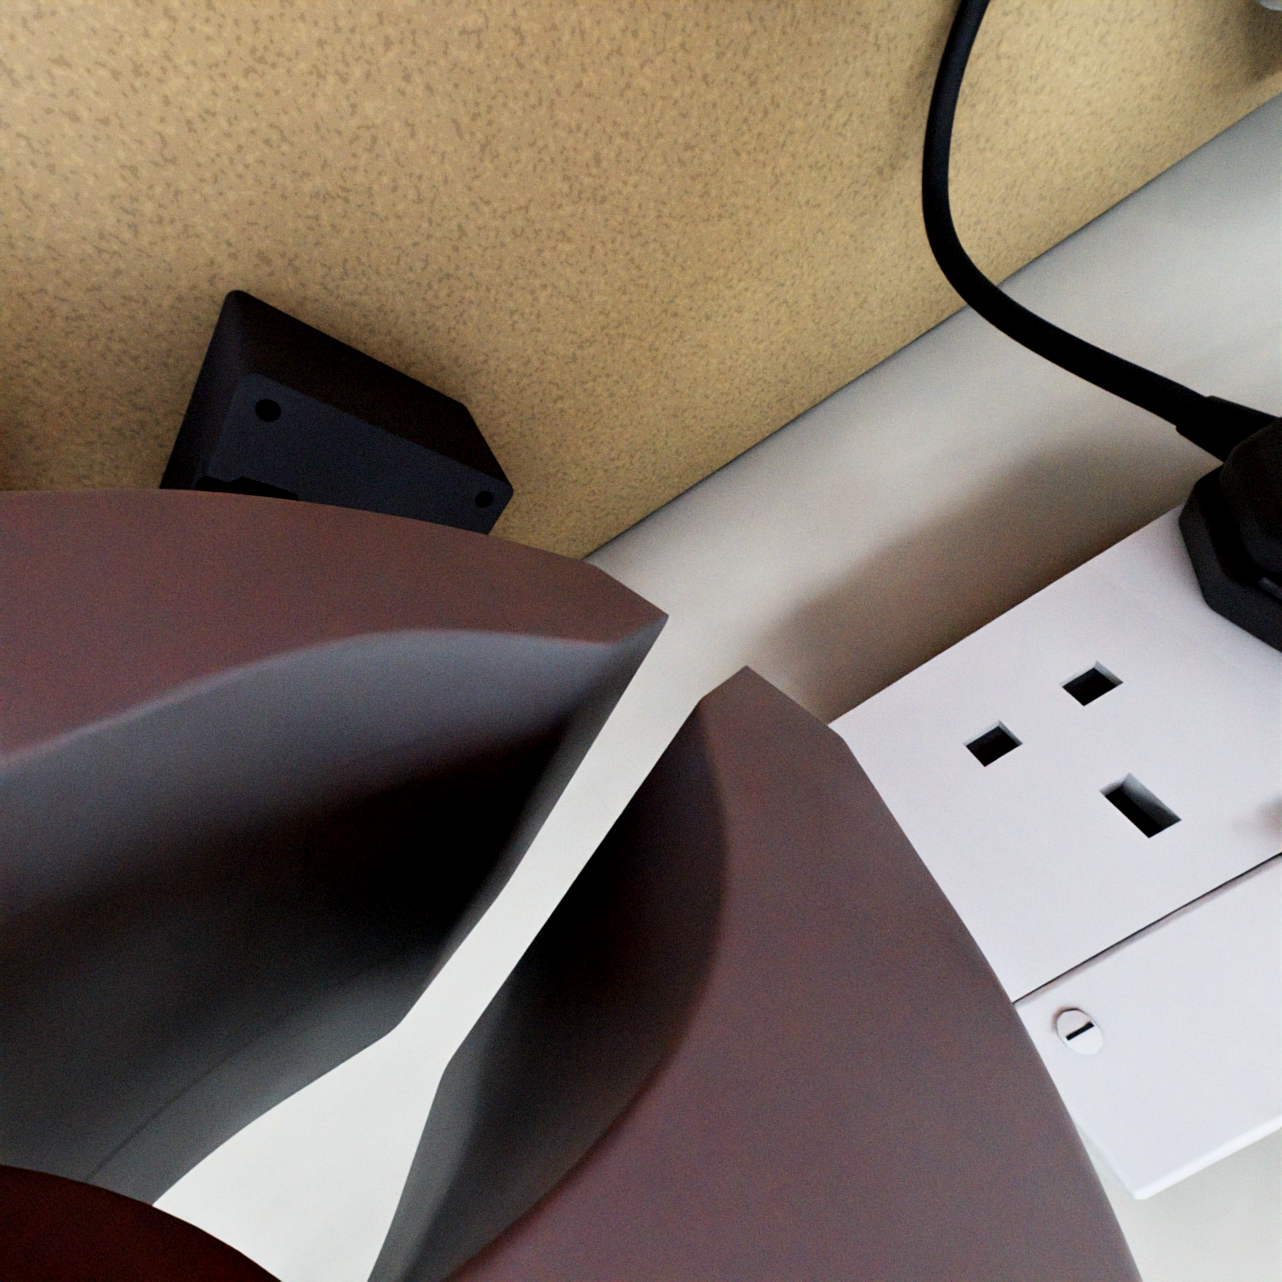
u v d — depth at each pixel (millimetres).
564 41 141
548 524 226
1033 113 195
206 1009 53
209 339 151
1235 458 122
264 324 141
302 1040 75
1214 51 206
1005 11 173
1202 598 133
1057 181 214
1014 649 141
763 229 185
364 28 128
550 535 230
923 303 225
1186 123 219
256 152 133
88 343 143
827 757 66
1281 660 123
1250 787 116
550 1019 57
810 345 218
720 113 161
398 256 155
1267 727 119
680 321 194
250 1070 71
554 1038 53
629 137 157
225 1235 177
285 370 130
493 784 62
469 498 158
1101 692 134
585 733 79
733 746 53
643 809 59
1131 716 127
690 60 152
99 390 150
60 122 121
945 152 174
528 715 57
